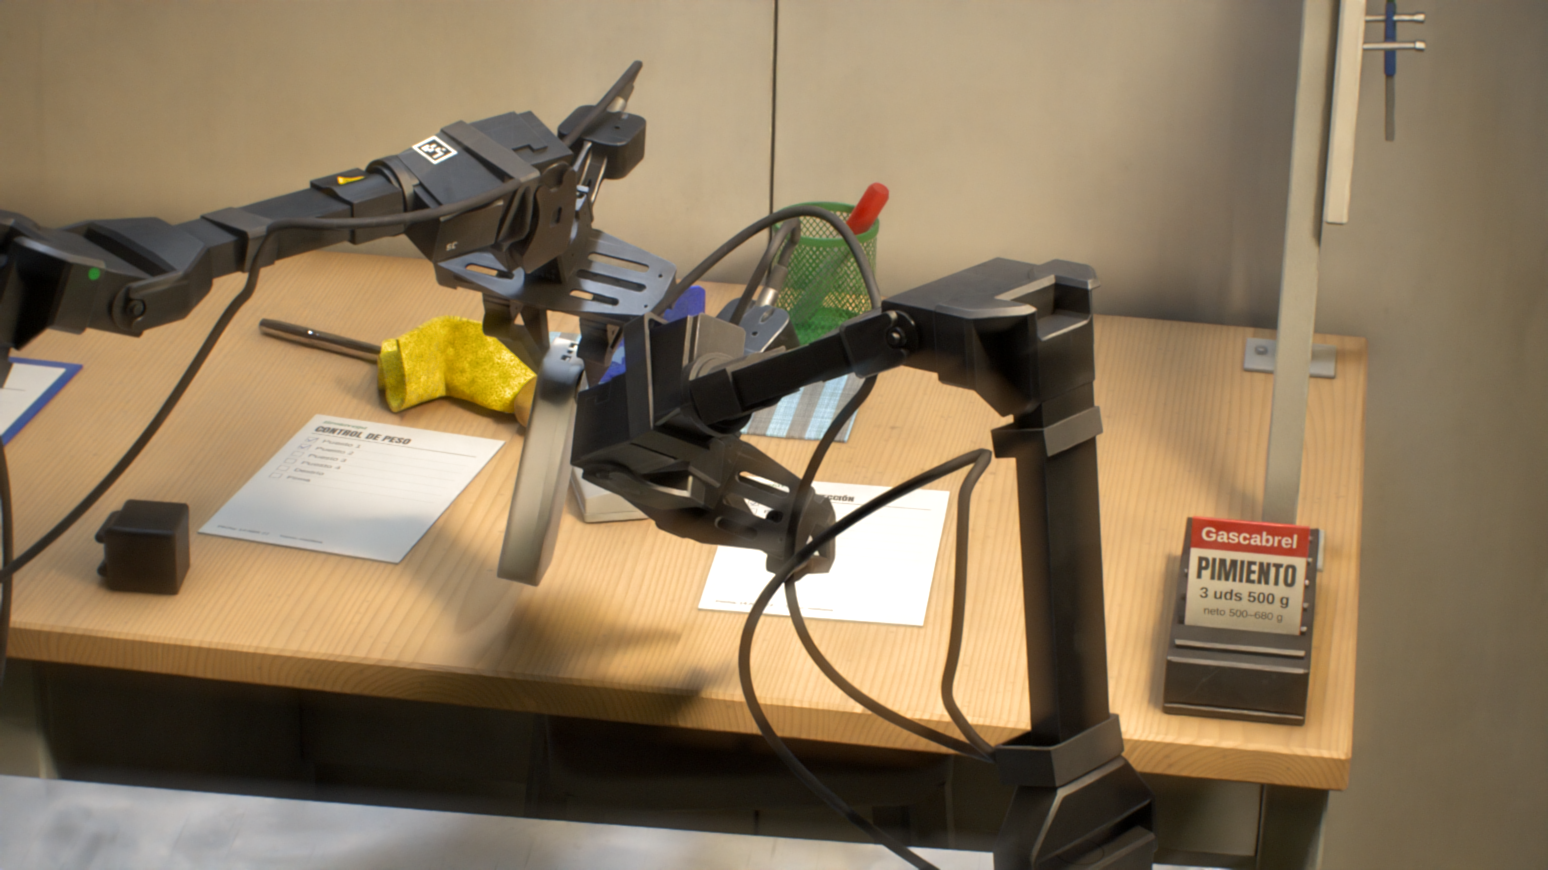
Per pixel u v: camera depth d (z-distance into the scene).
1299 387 2.445
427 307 2.871
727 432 2.014
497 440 2.640
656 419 2.024
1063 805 1.883
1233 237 2.860
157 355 2.773
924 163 2.877
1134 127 2.836
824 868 2.175
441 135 2.122
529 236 2.178
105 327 1.948
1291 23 2.780
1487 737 3.005
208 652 2.350
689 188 2.918
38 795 2.227
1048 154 2.857
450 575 2.444
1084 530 1.862
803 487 2.004
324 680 2.344
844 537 2.508
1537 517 2.916
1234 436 2.681
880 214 2.901
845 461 2.625
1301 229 2.398
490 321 2.272
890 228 2.904
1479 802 3.031
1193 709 2.285
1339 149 2.352
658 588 2.434
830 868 2.175
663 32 2.867
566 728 2.484
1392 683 2.998
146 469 2.585
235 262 2.020
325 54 2.920
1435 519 2.931
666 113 2.894
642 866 2.172
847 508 2.550
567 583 2.438
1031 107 2.843
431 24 2.895
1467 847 3.050
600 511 2.519
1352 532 2.537
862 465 2.619
